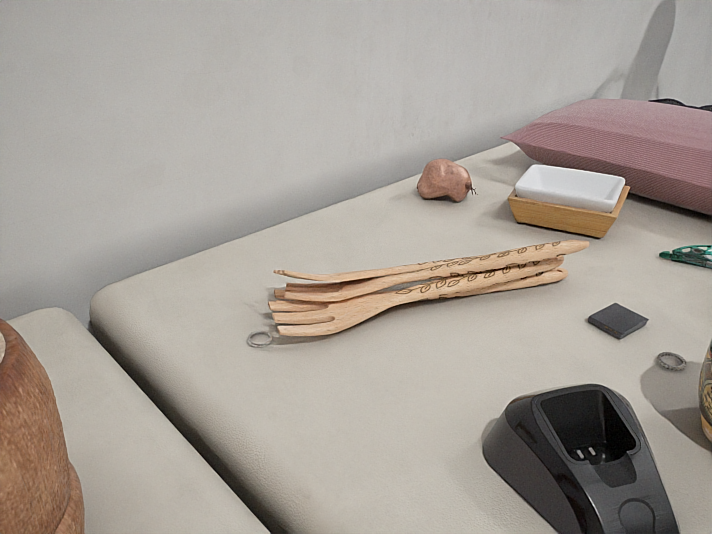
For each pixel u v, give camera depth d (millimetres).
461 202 843
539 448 414
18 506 316
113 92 648
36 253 657
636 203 835
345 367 547
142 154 693
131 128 674
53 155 632
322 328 570
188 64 690
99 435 480
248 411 501
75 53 611
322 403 508
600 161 830
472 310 621
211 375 539
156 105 683
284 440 473
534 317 609
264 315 617
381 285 610
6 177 611
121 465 454
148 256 744
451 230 772
